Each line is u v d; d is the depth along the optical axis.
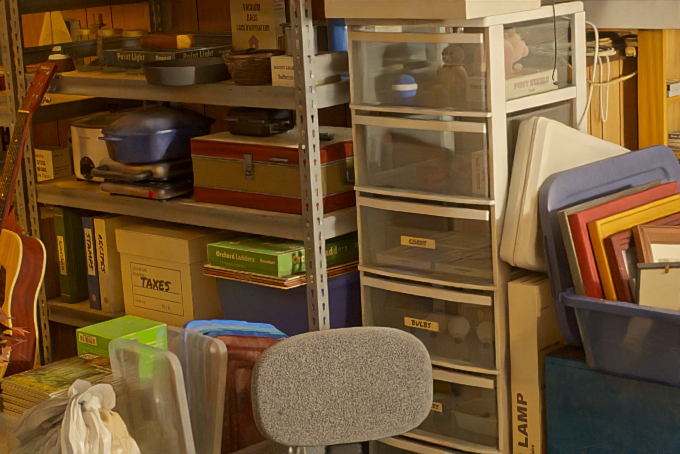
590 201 3.529
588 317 3.377
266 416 3.334
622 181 3.778
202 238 4.260
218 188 4.111
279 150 3.923
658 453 3.425
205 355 3.581
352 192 3.988
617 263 3.398
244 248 3.964
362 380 3.369
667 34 4.051
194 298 4.268
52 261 4.745
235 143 4.031
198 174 4.159
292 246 3.977
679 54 4.110
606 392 3.490
